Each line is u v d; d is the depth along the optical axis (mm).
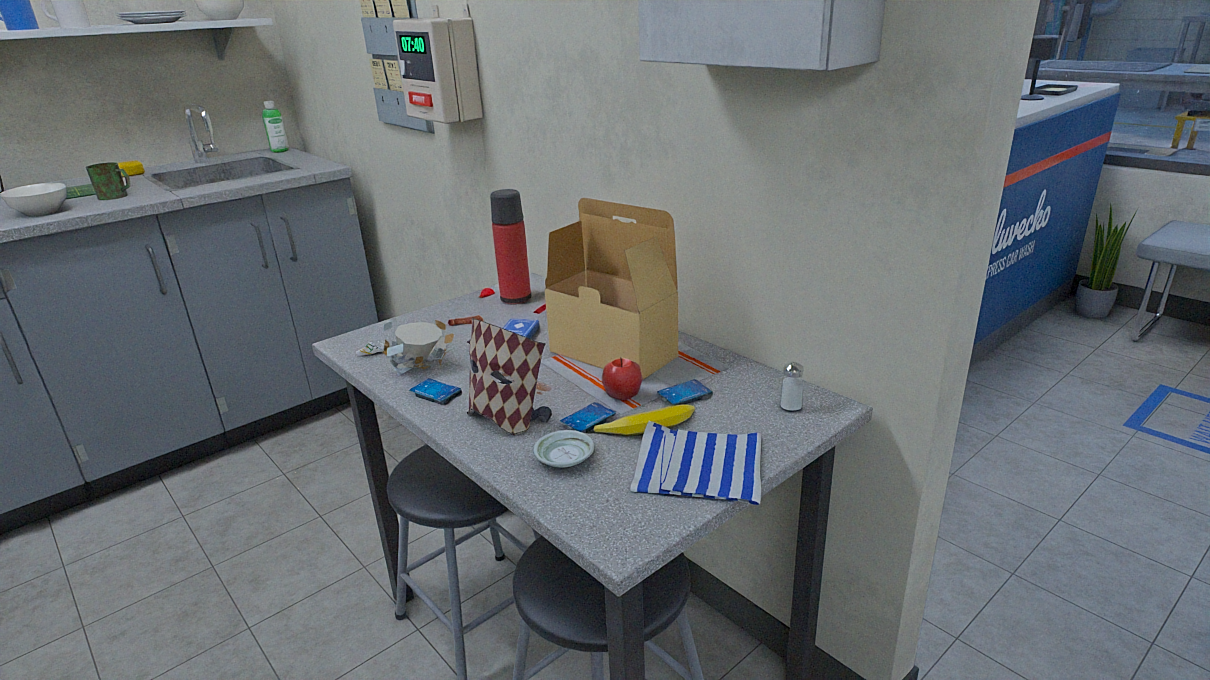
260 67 2804
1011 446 2439
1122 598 1843
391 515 1805
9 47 2329
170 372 2359
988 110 1014
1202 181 3041
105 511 2328
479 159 2027
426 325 1467
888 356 1254
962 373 1247
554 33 1631
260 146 2885
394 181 2468
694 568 1867
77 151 2515
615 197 1651
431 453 1735
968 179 1062
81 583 2044
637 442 1220
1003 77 1012
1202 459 2338
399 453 2548
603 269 1527
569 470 1157
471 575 2002
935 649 1725
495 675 1708
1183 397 2669
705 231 1478
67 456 2241
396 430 2684
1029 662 1684
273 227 2435
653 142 1509
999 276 2840
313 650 1797
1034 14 1017
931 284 1155
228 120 2785
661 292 1390
